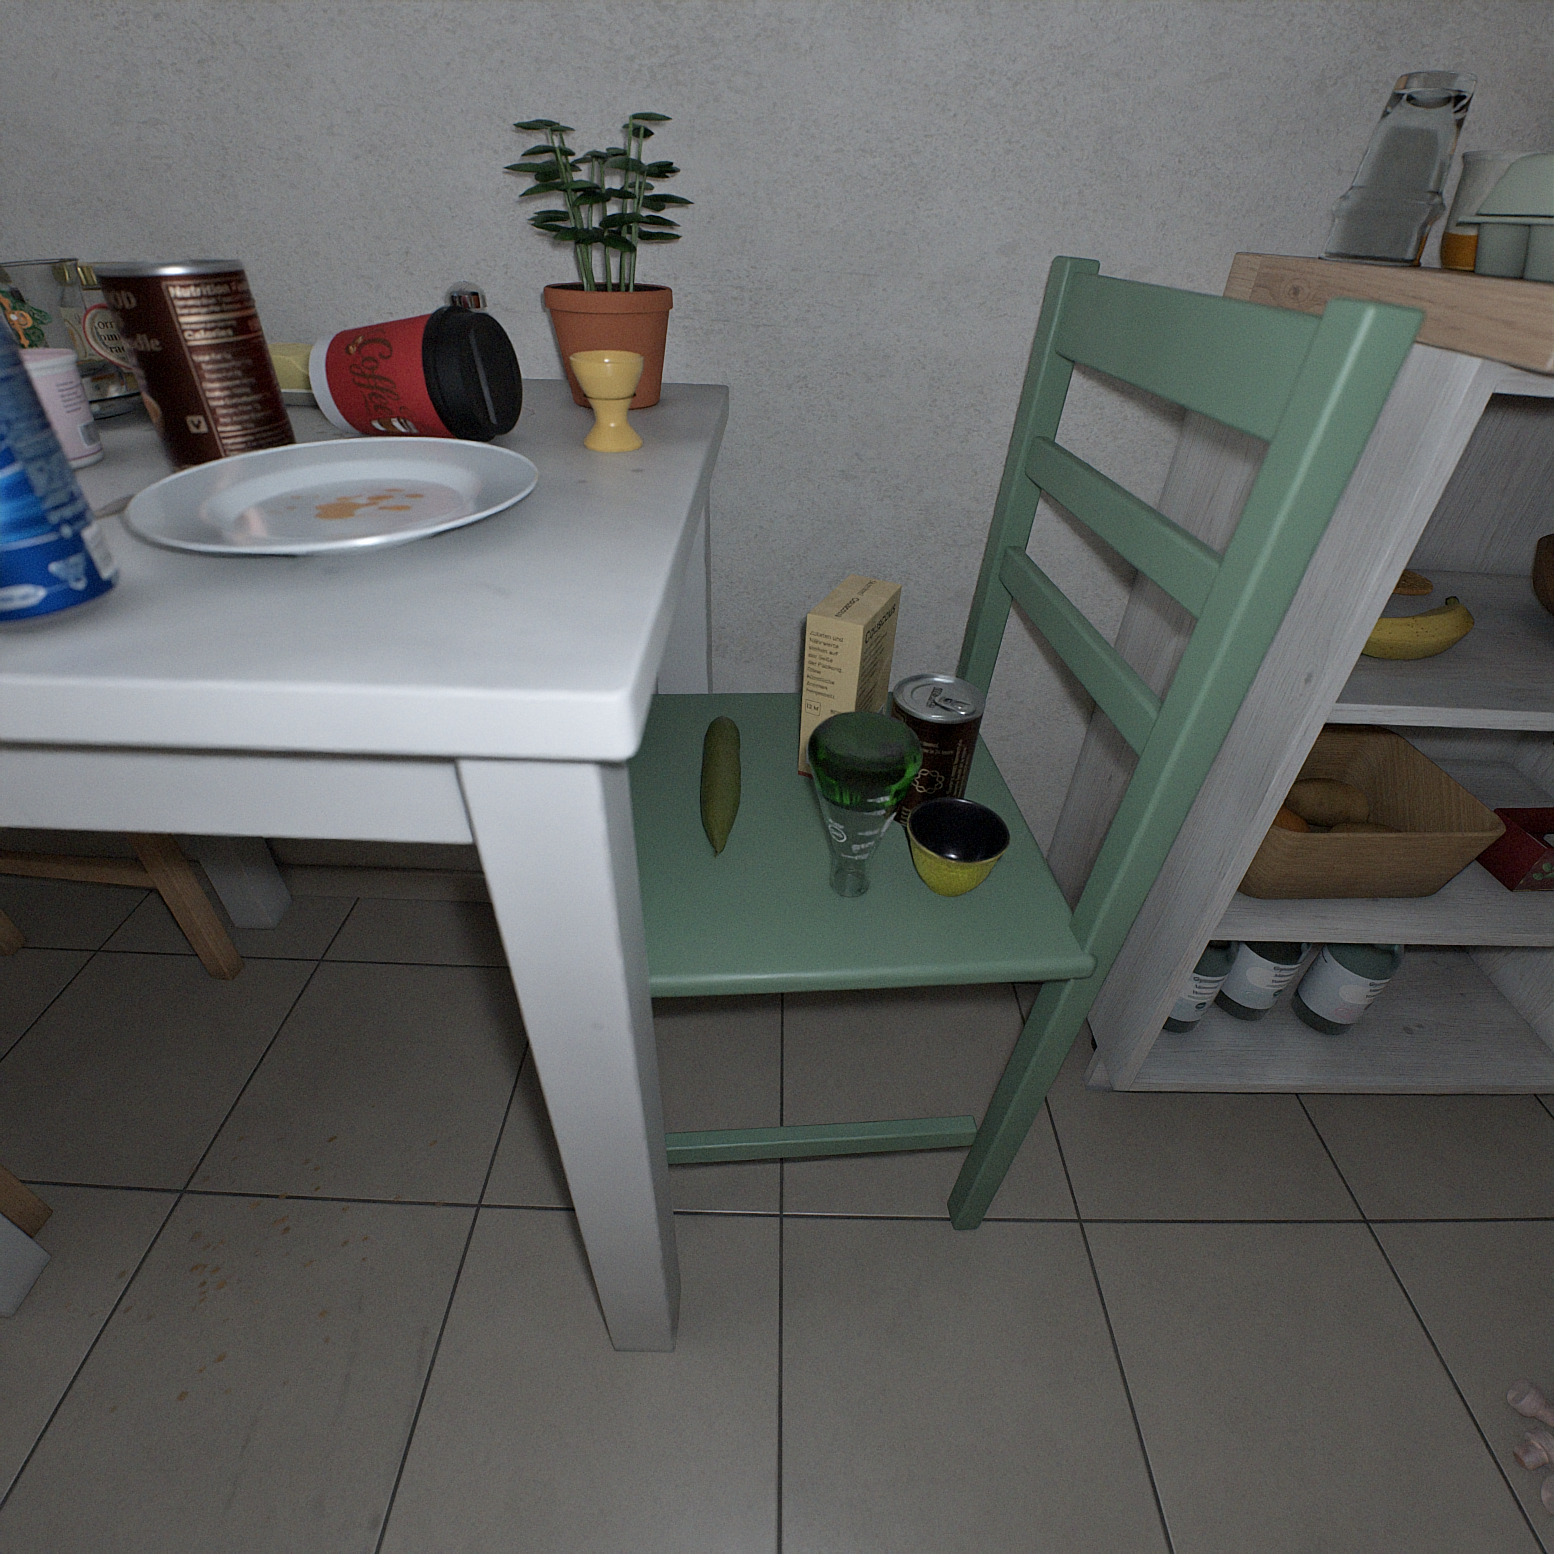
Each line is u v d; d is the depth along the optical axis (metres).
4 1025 0.996
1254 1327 0.770
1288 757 0.622
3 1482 0.632
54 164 0.672
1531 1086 0.904
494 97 0.648
